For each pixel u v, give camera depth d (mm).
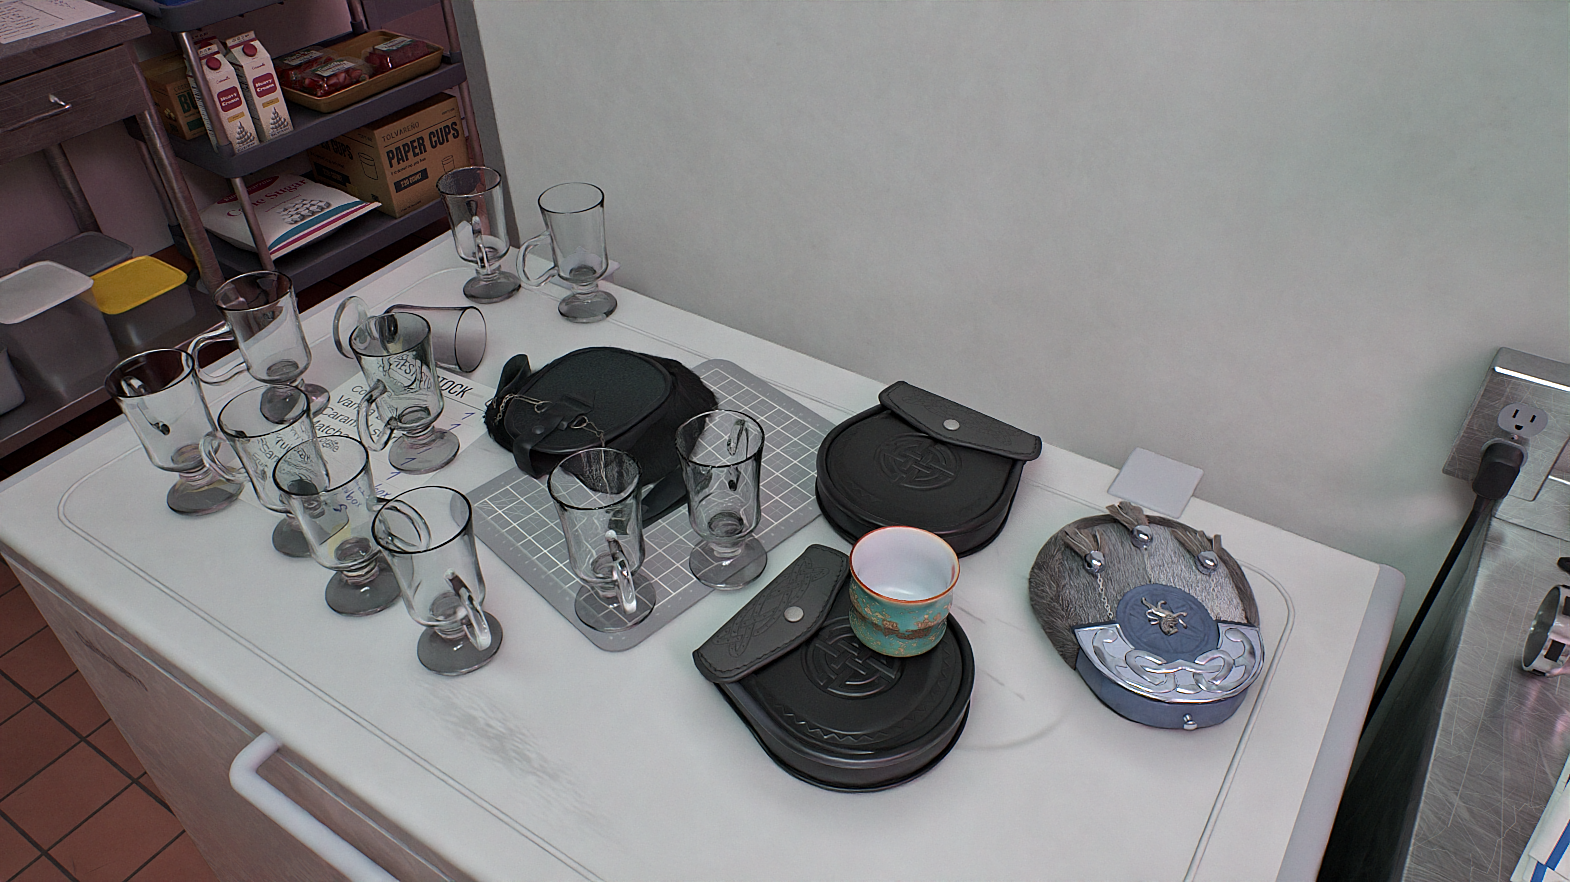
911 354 1305
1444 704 841
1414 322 961
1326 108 906
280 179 2938
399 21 3498
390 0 3446
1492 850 749
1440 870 738
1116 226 1068
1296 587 987
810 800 830
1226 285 1038
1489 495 938
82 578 1020
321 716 896
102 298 2392
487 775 851
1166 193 1022
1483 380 954
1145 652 873
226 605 990
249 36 2490
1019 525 1053
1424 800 778
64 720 1937
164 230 2907
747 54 1201
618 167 1410
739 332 1313
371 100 2715
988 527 1013
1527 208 865
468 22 1416
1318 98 906
